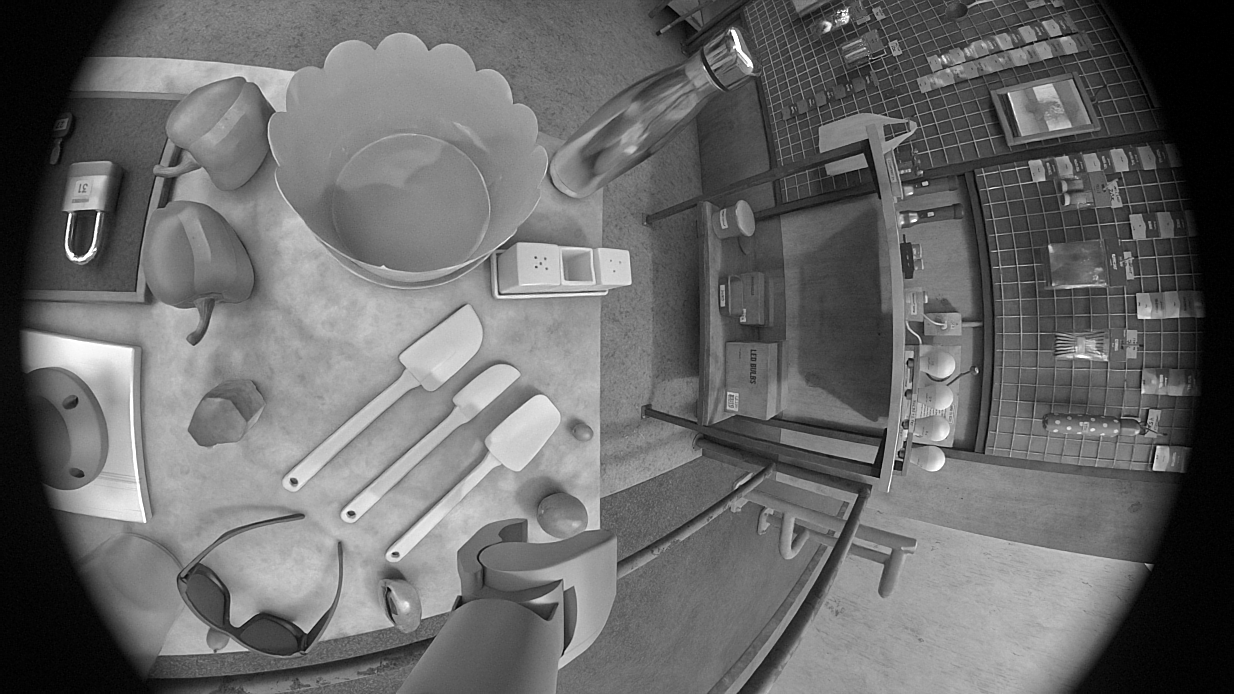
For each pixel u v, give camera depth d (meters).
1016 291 0.473
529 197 0.227
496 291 0.295
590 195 0.387
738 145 1.298
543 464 0.339
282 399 0.181
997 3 0.321
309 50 0.460
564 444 0.358
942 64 0.529
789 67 0.994
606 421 1.084
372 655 0.269
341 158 0.198
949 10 0.424
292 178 0.130
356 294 0.225
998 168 0.476
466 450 0.285
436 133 0.254
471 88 0.200
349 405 0.218
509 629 0.096
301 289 0.194
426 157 0.256
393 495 0.235
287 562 0.161
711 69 0.168
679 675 1.455
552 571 0.144
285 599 0.150
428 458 0.260
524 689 0.068
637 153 0.257
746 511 1.834
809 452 0.672
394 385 0.239
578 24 1.013
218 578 0.114
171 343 0.119
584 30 1.033
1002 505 0.458
